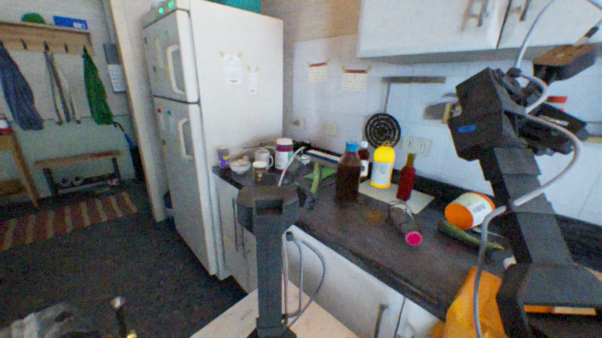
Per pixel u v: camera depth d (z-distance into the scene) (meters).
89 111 2.877
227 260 1.531
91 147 2.981
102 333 1.329
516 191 0.266
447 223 0.770
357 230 0.787
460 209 0.791
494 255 0.686
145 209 2.588
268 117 1.551
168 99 1.456
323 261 0.459
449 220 0.835
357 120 1.275
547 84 0.335
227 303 1.521
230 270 1.531
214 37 1.189
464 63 0.887
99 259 1.865
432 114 1.003
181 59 1.132
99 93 2.784
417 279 0.595
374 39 0.769
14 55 2.383
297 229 0.894
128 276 1.712
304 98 1.527
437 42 0.646
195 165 1.318
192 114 1.217
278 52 1.469
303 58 1.460
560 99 0.691
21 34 2.365
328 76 1.353
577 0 0.464
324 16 1.294
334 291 0.812
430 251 0.696
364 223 0.827
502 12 0.546
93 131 2.952
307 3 1.358
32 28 2.402
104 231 2.204
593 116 0.696
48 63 2.472
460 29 0.604
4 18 2.284
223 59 1.248
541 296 0.219
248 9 1.330
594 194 0.726
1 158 2.505
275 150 1.238
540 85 0.315
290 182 0.740
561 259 0.237
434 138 1.017
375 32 0.762
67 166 2.876
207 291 1.604
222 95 1.298
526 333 0.210
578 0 0.464
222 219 1.438
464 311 0.507
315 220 0.838
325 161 1.375
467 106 0.328
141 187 3.106
